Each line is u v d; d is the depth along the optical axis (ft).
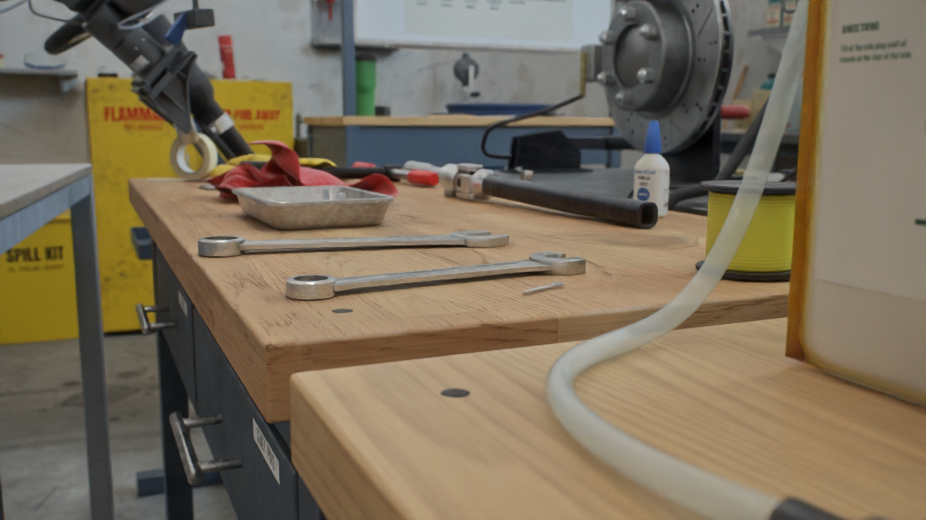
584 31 8.692
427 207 3.353
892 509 0.762
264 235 2.526
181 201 3.545
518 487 0.803
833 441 0.923
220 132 5.882
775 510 0.636
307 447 1.082
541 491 0.795
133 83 4.322
